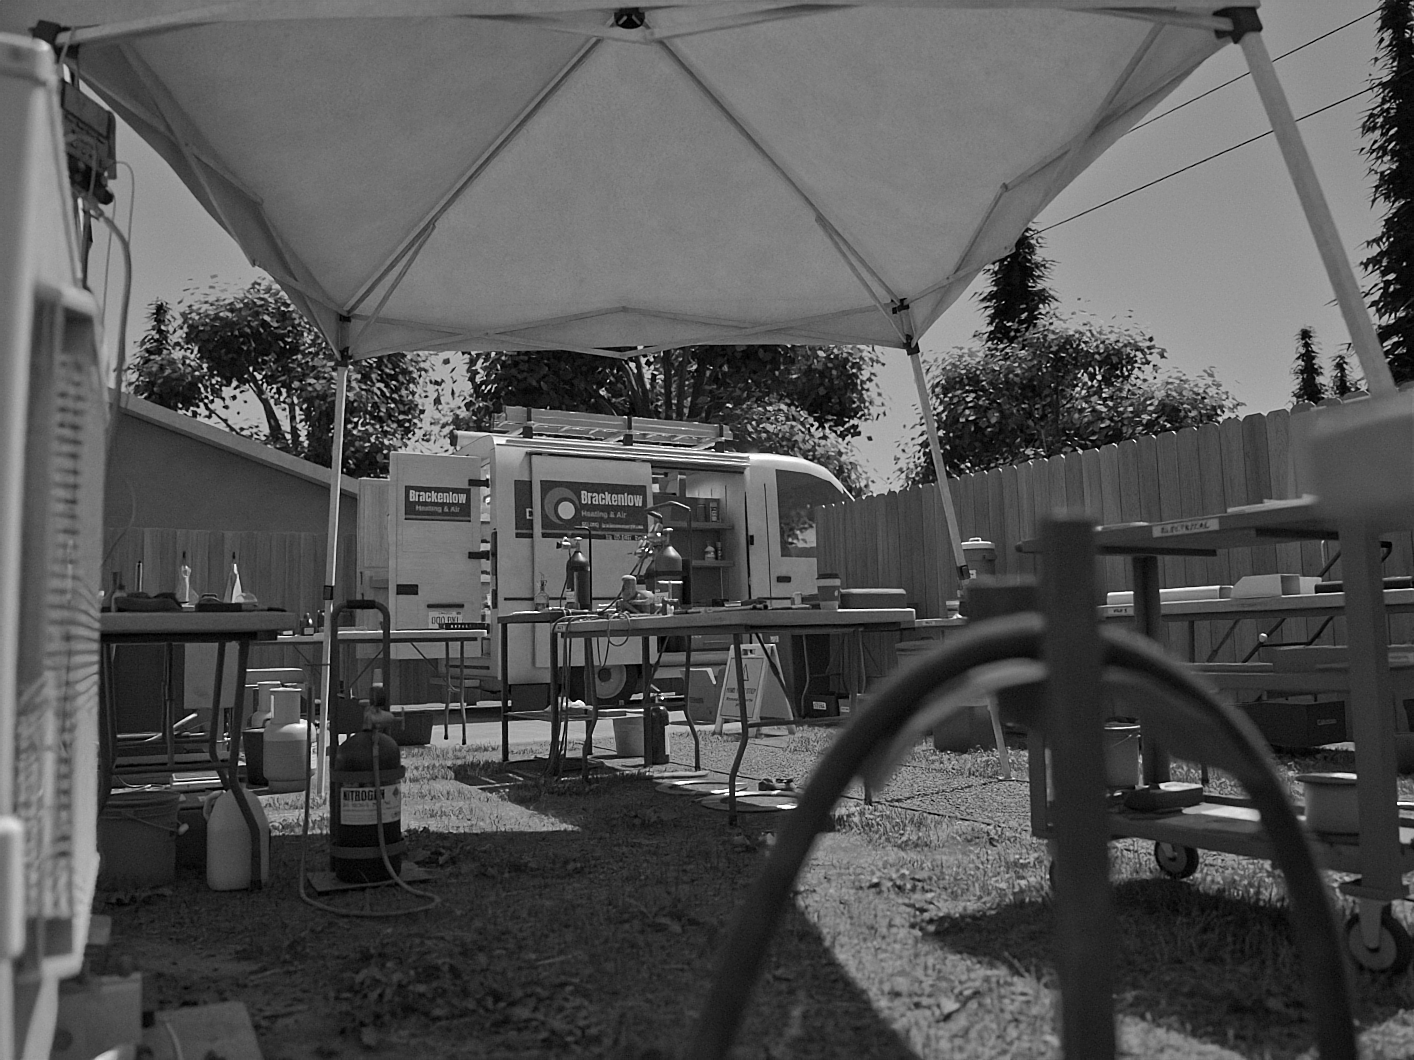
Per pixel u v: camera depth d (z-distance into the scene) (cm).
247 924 241.6
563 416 968.4
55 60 199.8
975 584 73.4
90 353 90.6
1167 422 2428.3
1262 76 199.5
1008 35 263.8
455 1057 157.7
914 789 438.1
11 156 82.2
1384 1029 149.4
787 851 63.9
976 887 256.2
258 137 294.5
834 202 391.0
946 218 365.8
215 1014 158.8
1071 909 56.7
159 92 252.7
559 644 913.0
